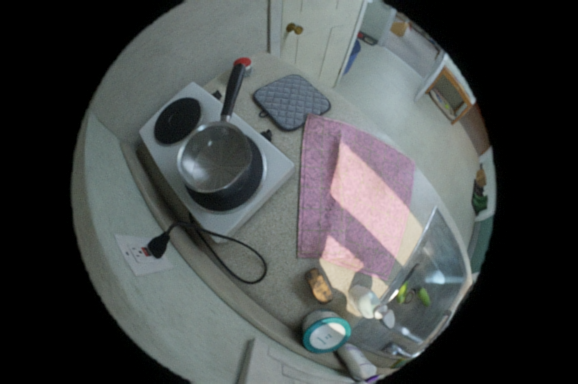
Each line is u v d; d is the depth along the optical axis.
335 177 0.453
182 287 0.242
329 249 0.413
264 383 0.116
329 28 0.765
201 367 0.102
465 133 1.751
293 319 0.386
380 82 1.753
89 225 0.113
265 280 0.409
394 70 1.868
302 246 0.427
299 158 0.483
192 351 0.123
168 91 0.466
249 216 0.416
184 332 0.148
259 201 0.385
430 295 0.540
